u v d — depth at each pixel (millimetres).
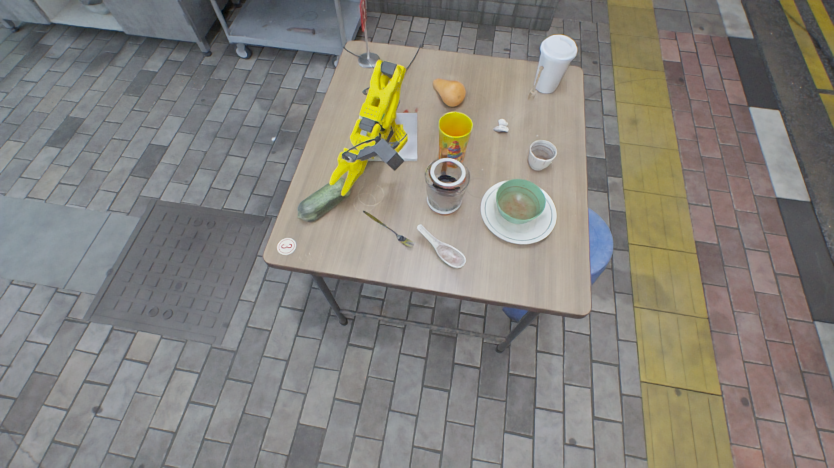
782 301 1635
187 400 1453
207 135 2046
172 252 1732
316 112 2123
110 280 1669
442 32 2441
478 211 956
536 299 852
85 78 2242
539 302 849
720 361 1519
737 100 2171
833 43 2391
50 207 1839
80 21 2246
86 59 2318
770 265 1708
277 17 2261
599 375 1495
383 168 1016
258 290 1654
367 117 859
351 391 1467
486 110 1111
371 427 1410
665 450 1380
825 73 2268
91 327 1578
